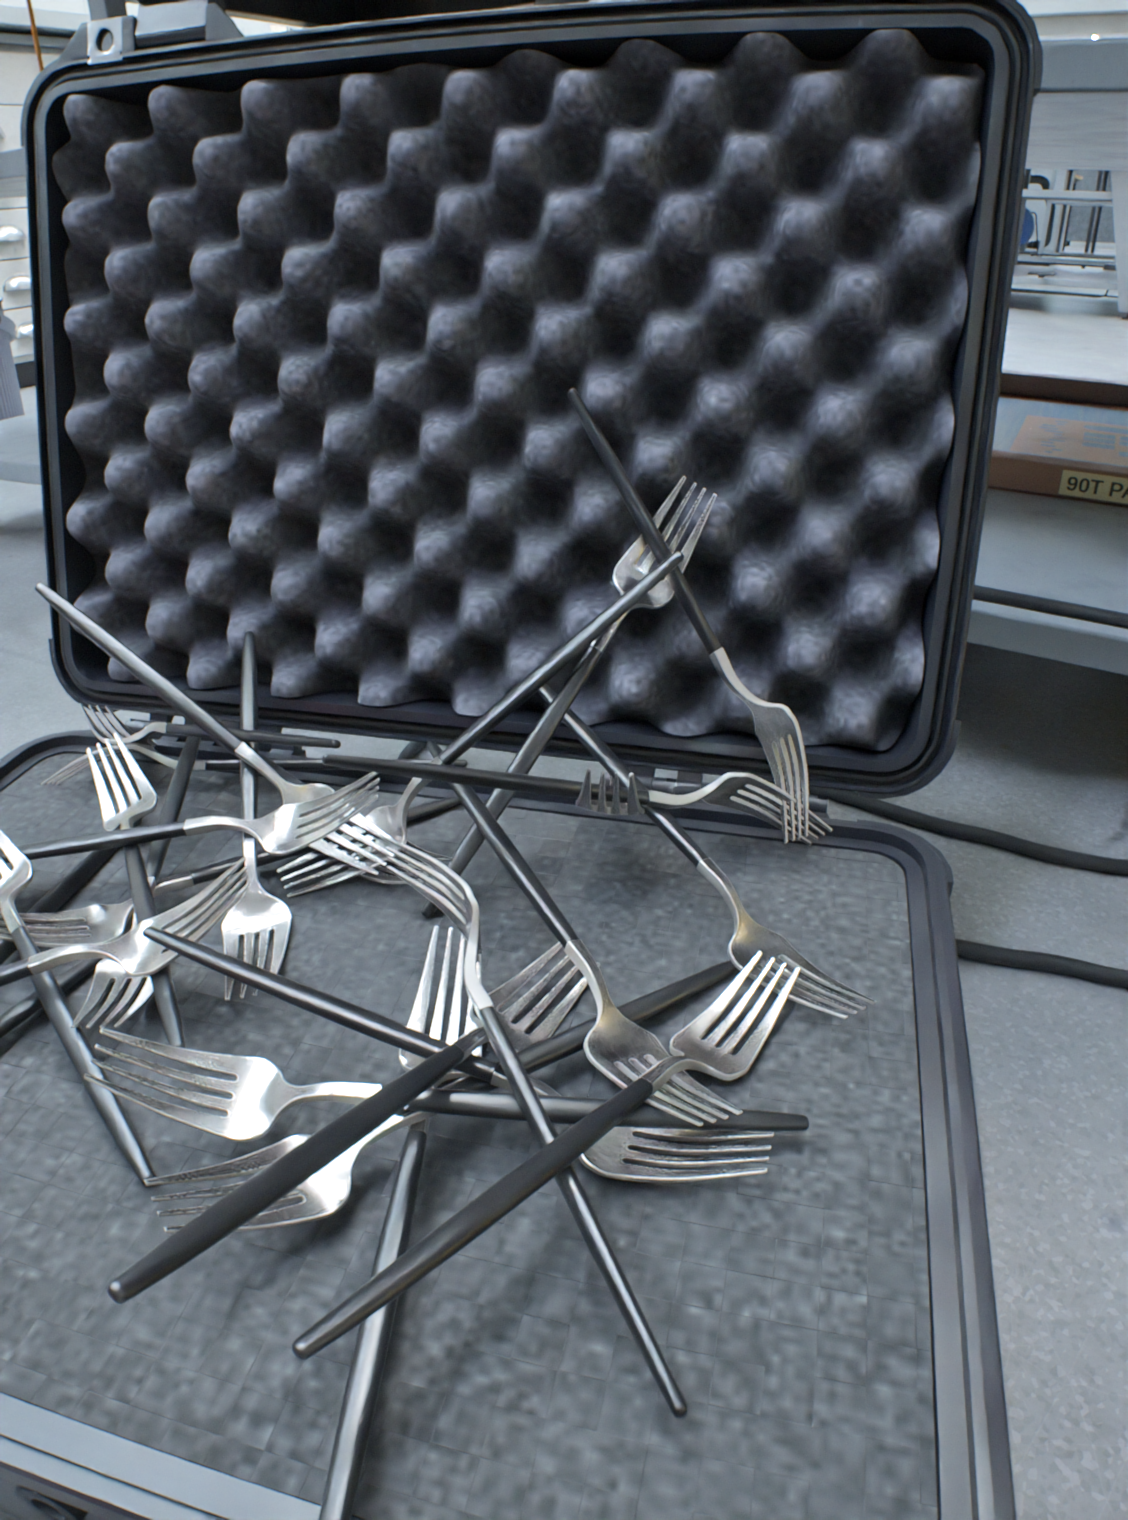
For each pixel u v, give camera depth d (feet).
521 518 1.482
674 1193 0.909
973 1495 0.660
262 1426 0.728
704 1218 0.885
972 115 1.163
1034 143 2.743
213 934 1.250
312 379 1.466
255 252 1.473
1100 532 2.534
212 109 1.435
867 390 1.305
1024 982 1.693
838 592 1.401
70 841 1.293
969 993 1.677
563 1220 0.888
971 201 1.194
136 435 1.640
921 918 1.236
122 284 1.491
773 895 1.292
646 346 1.338
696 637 1.409
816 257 1.261
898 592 1.352
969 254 1.231
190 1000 1.146
